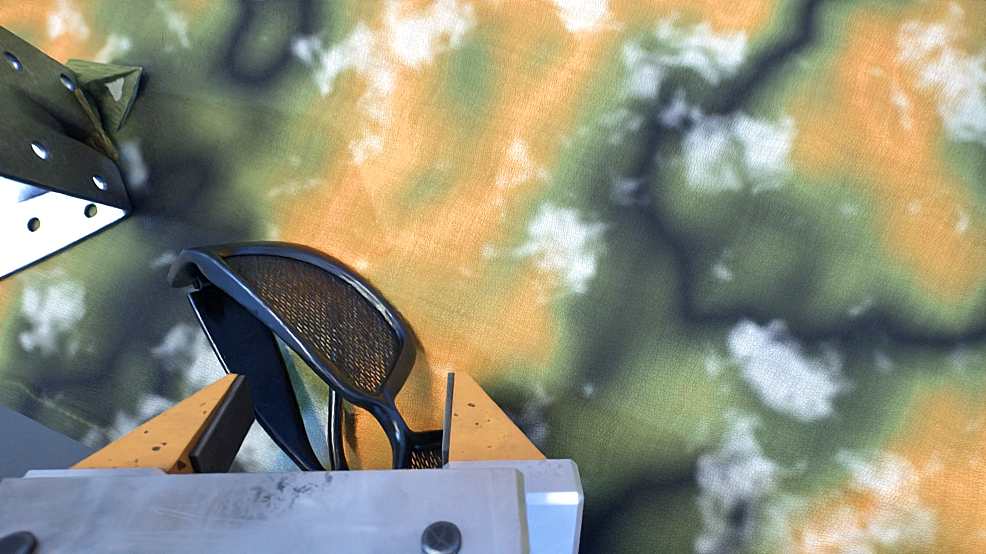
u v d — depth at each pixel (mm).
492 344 179
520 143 185
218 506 91
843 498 167
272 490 93
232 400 148
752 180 177
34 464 187
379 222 187
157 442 130
